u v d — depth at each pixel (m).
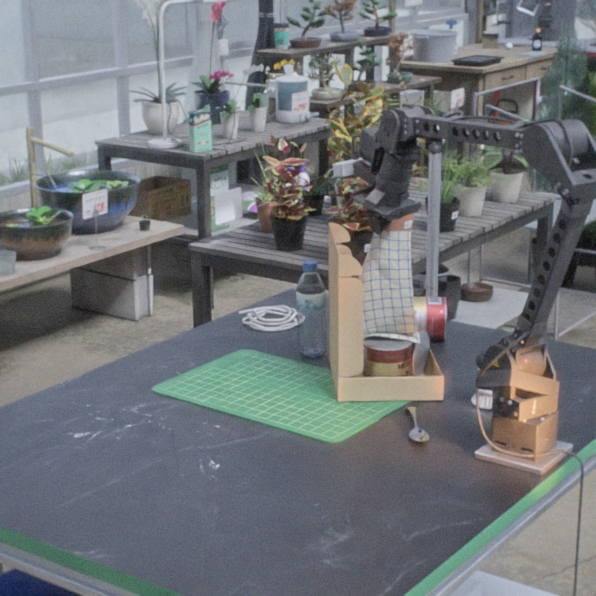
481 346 2.803
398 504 2.080
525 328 2.170
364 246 3.898
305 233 4.306
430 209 2.877
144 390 2.566
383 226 2.480
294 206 4.082
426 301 2.810
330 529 2.000
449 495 2.110
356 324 2.451
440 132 2.282
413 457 2.253
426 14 8.852
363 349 2.513
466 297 4.830
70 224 5.089
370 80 7.241
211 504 2.084
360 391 2.485
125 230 5.524
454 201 4.356
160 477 2.182
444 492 2.121
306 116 6.361
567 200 2.024
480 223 4.422
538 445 2.200
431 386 2.490
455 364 2.697
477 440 2.321
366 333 2.543
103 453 2.277
